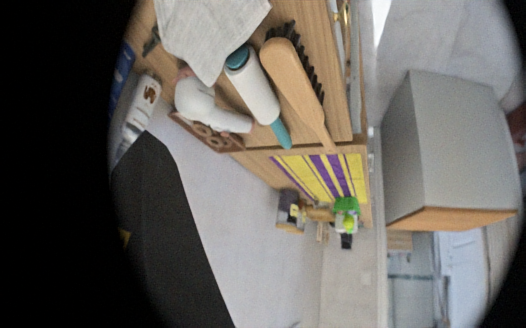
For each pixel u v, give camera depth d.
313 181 0.707
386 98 1.593
